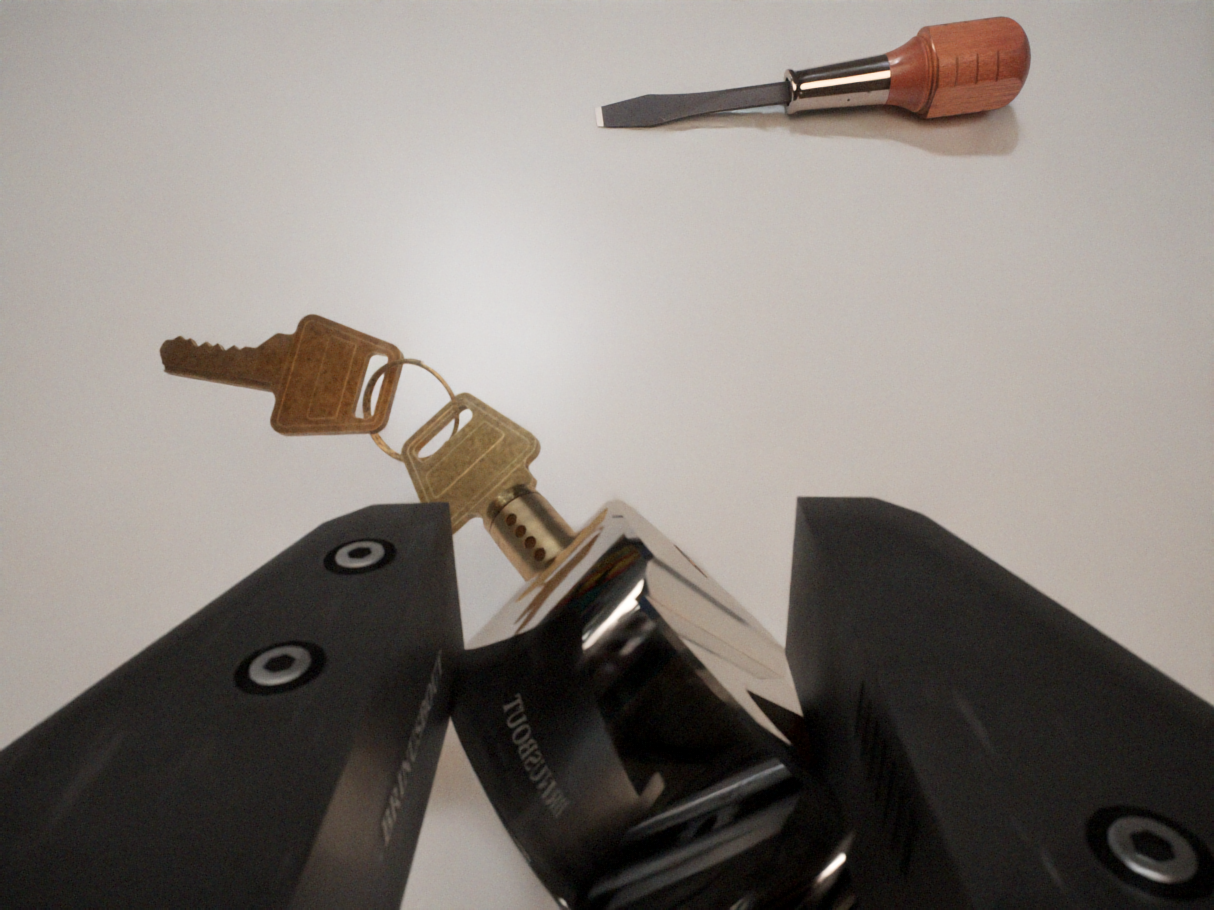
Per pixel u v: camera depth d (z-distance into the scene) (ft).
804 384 0.998
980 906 0.189
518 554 0.484
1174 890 0.192
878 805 0.259
